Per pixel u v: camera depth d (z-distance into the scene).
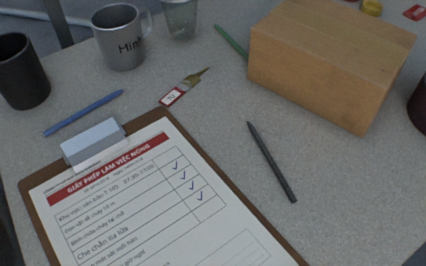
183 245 0.365
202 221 0.383
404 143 0.452
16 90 0.468
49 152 0.452
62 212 0.390
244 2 0.690
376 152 0.443
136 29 0.512
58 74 0.556
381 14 0.665
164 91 0.523
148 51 0.588
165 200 0.401
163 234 0.373
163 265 0.351
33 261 0.355
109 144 0.446
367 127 0.439
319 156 0.441
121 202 0.399
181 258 0.356
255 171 0.429
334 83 0.428
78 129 0.477
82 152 0.437
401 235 0.367
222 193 0.406
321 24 0.464
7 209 0.997
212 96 0.514
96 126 0.454
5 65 0.430
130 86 0.532
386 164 0.431
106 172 0.426
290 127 0.474
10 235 0.920
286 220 0.385
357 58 0.416
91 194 0.406
